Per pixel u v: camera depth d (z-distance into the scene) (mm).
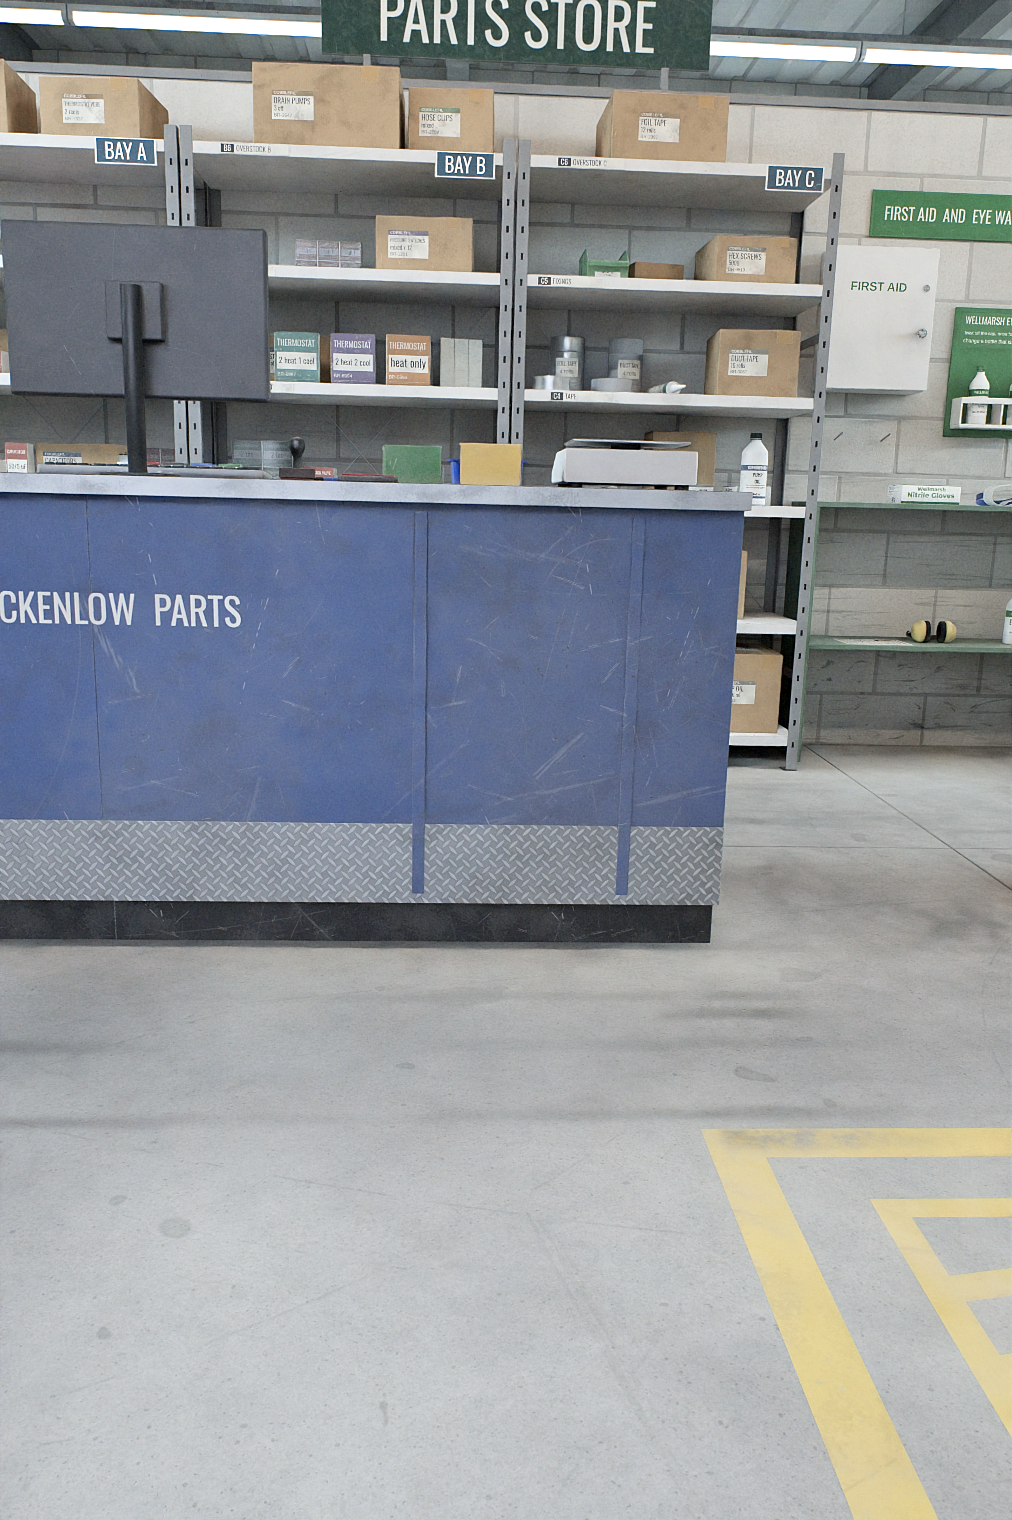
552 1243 1410
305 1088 1765
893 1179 1564
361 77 3523
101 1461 1076
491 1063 1858
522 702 2219
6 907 2306
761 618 4050
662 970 2248
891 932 2483
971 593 4343
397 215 3965
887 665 4386
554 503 2107
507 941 2372
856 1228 1455
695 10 3910
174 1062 1835
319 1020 1995
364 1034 1947
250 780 2226
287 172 3682
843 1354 1237
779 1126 1691
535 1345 1239
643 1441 1115
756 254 3707
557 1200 1498
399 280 3598
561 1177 1549
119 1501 1034
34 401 4037
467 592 2169
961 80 6995
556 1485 1063
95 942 2315
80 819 2226
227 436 4093
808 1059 1900
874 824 3337
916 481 4244
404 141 3825
